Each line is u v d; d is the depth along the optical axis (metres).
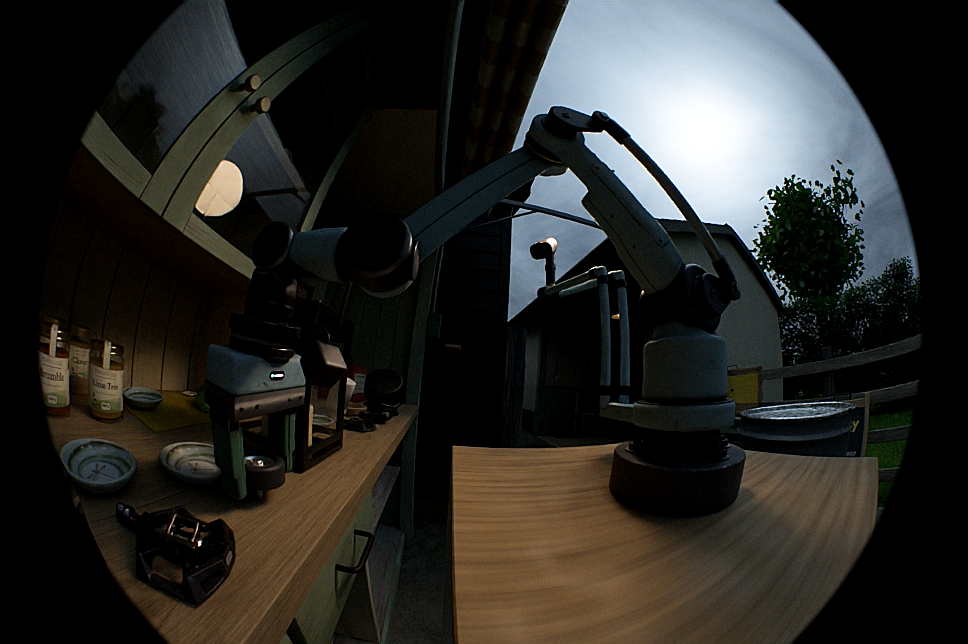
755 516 0.078
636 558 0.094
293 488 0.191
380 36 0.449
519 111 0.705
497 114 0.729
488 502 0.198
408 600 0.600
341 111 0.606
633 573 0.081
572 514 0.171
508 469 0.297
